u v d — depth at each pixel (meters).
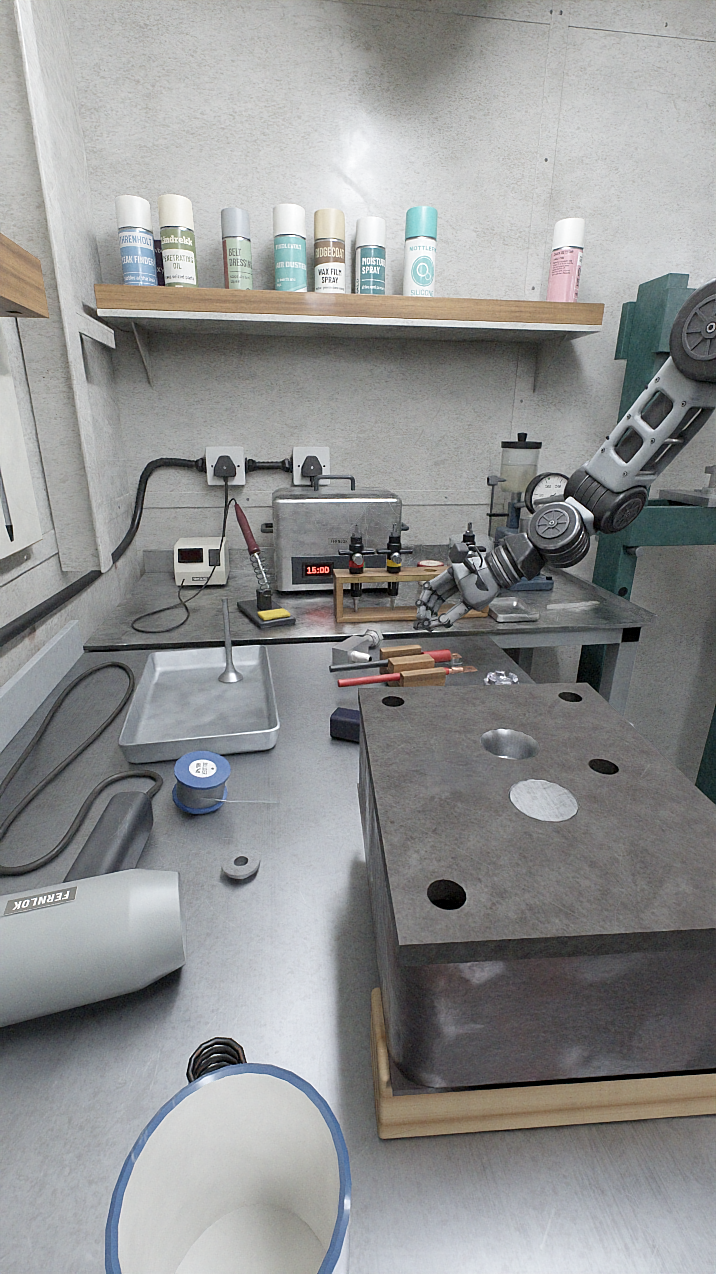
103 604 1.105
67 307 0.766
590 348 1.366
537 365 1.352
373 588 1.259
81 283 1.053
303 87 1.119
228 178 1.153
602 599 1.192
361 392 1.329
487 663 0.867
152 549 1.368
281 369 1.289
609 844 0.286
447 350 1.323
